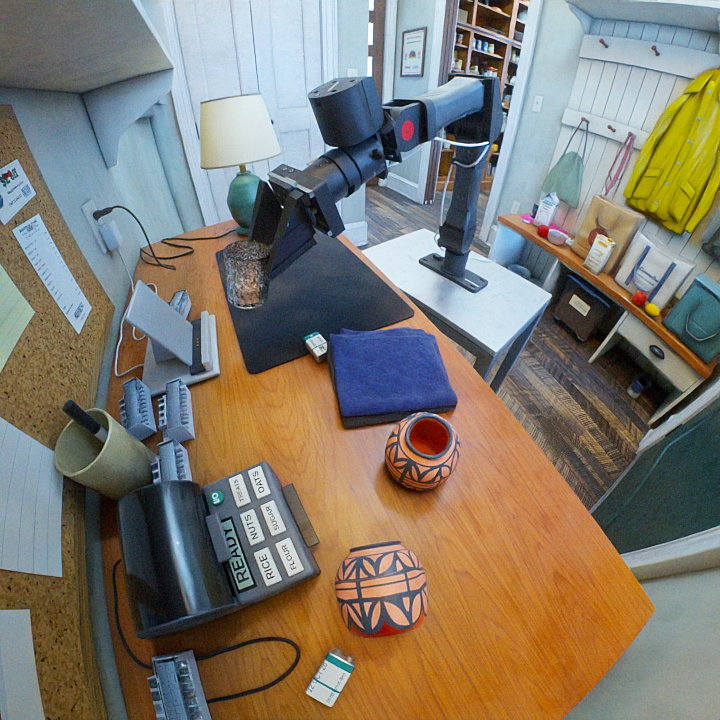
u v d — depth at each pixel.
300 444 0.348
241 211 0.665
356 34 1.113
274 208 0.321
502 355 1.489
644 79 0.773
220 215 1.620
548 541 0.265
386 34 2.023
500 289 0.692
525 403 1.287
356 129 0.254
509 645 0.199
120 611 0.201
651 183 0.979
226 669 0.184
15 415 0.177
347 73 1.277
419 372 0.401
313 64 1.179
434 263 0.741
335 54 1.155
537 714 0.150
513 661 0.189
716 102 0.530
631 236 1.119
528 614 0.217
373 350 0.426
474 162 0.468
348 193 0.323
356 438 0.355
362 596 0.184
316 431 0.360
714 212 0.791
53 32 0.112
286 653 0.200
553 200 1.436
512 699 0.164
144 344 0.457
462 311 0.626
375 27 1.957
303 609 0.229
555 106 1.290
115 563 0.225
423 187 2.836
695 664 0.117
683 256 1.017
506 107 2.784
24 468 0.169
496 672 0.184
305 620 0.222
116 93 0.413
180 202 1.438
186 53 0.886
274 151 0.578
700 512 0.328
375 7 1.792
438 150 2.535
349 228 2.098
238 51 0.985
